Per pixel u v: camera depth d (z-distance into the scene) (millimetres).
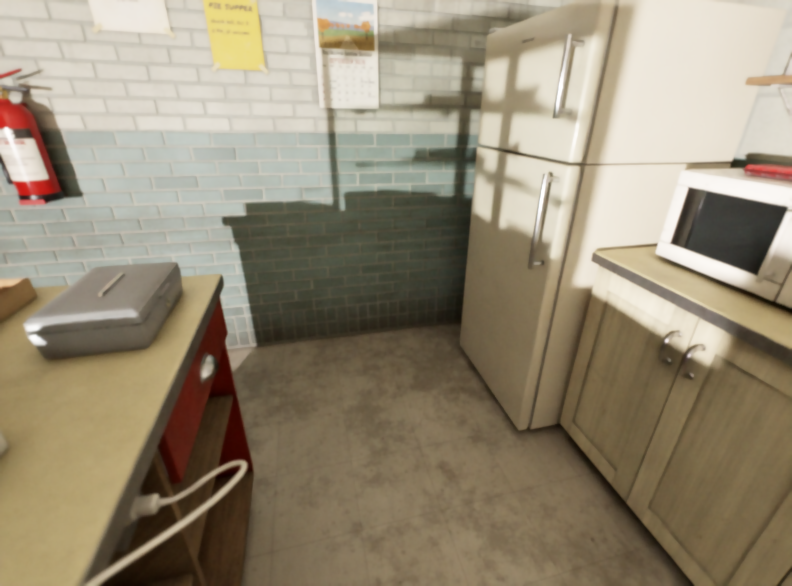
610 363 1376
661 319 1145
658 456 1202
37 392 637
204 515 889
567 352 1601
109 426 573
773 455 896
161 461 677
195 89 1754
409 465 1608
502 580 1221
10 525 436
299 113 1904
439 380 2120
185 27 1653
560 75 1144
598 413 1461
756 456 932
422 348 2402
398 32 1869
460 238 2436
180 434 719
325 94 1884
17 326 822
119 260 1975
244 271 2167
